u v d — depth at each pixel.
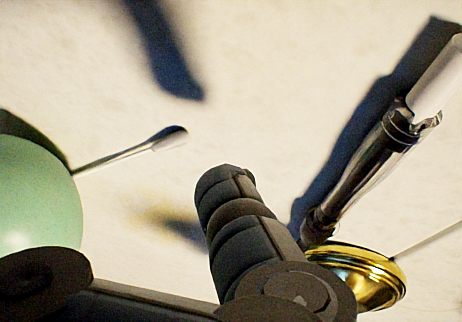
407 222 0.171
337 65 0.119
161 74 0.140
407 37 0.107
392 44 0.109
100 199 0.226
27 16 0.134
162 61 0.135
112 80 0.148
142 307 0.054
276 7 0.109
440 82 0.102
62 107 0.169
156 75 0.141
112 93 0.154
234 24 0.117
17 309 0.054
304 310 0.054
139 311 0.053
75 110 0.168
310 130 0.143
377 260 0.193
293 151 0.154
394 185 0.154
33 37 0.141
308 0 0.106
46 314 0.053
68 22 0.132
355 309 0.067
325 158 0.152
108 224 0.250
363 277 0.195
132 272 0.309
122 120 0.165
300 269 0.076
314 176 0.162
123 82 0.147
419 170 0.144
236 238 0.087
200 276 0.280
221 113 0.147
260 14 0.112
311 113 0.136
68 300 0.056
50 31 0.137
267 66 0.126
